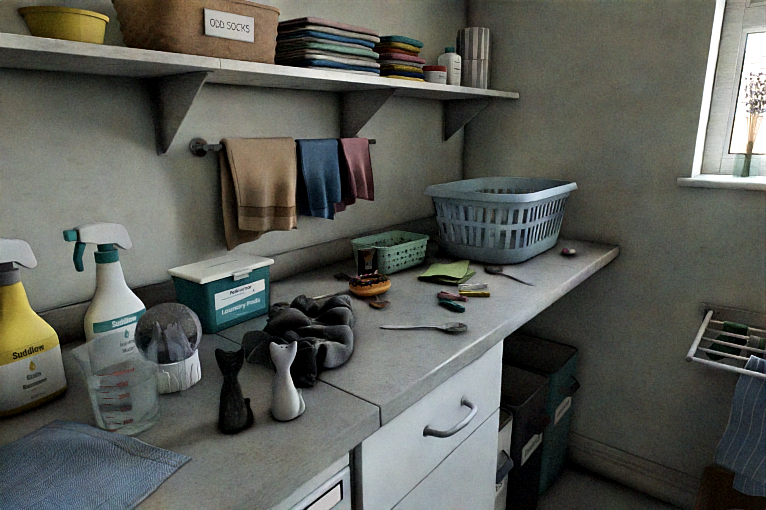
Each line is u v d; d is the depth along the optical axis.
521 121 1.833
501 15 1.803
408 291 1.233
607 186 1.686
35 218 0.890
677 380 1.664
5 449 0.613
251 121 1.212
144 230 1.047
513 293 1.211
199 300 0.956
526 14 1.746
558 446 1.825
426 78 1.476
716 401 1.602
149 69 0.864
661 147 1.560
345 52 1.137
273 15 0.965
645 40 1.531
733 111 1.585
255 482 0.569
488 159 1.948
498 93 1.666
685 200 1.547
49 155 0.893
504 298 1.176
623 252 1.694
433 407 0.876
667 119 1.535
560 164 1.773
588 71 1.653
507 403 1.624
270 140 1.168
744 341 1.418
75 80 0.907
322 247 1.444
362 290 1.169
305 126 1.348
